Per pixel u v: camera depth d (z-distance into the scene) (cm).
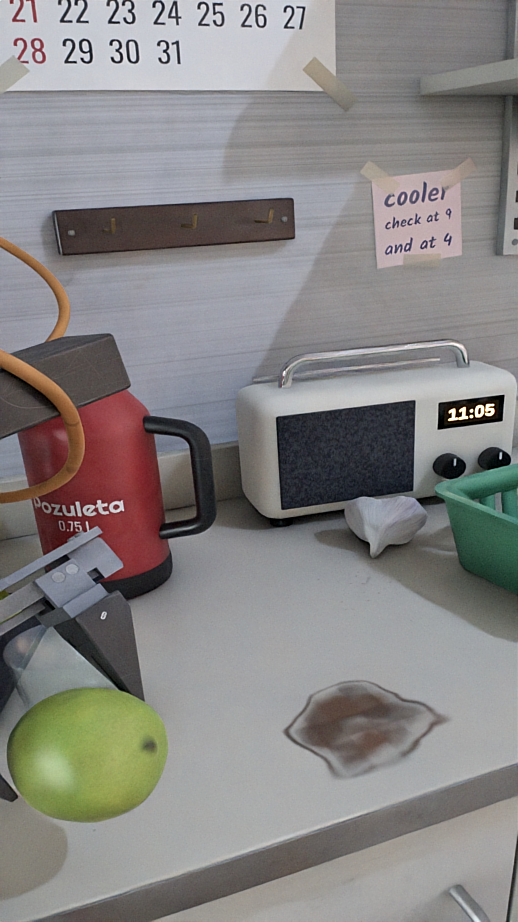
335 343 88.0
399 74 78.9
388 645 58.9
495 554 64.4
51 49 66.9
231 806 44.5
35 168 70.4
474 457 81.0
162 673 56.8
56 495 62.3
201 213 75.8
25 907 38.6
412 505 72.3
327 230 82.5
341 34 75.3
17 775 36.0
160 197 75.2
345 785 45.6
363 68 77.4
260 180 78.0
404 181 83.3
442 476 79.1
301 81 75.5
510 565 63.5
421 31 78.0
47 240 73.1
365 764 47.2
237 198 77.9
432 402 77.0
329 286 85.1
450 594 65.6
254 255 80.7
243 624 62.5
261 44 72.8
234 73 73.0
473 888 54.3
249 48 72.6
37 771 35.0
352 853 47.9
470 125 83.8
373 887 50.1
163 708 53.0
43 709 36.8
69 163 71.2
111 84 69.7
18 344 75.7
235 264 80.4
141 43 69.2
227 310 81.9
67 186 71.9
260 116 75.7
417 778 45.9
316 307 85.5
